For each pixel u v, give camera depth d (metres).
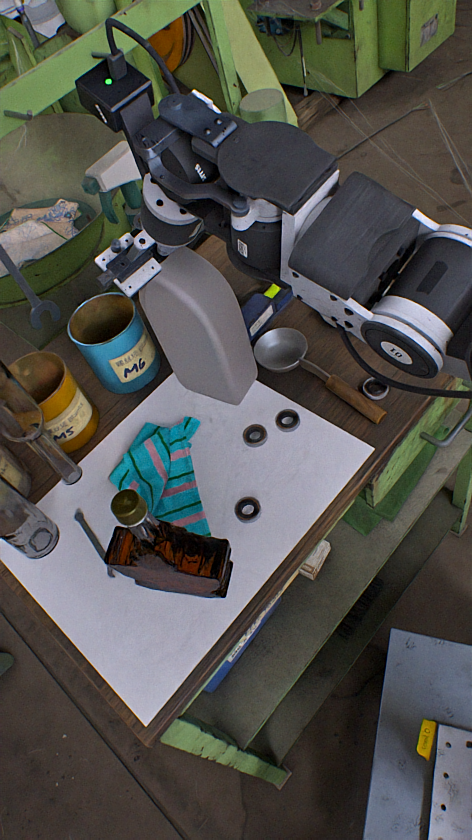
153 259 0.548
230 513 0.664
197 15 1.677
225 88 0.843
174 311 0.633
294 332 0.773
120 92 0.428
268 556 0.624
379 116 2.505
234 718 0.863
